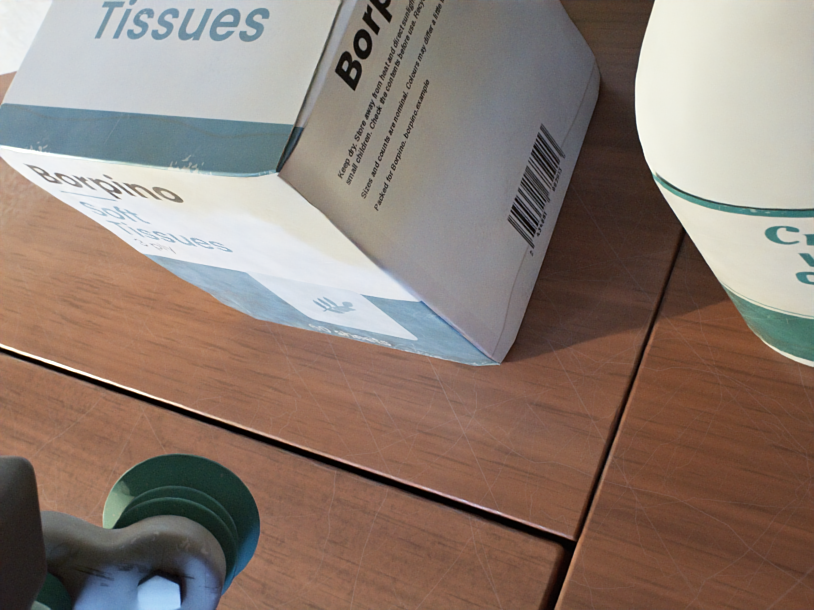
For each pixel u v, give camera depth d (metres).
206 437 0.406
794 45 0.190
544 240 0.365
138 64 0.305
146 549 0.215
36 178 0.336
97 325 0.458
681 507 0.313
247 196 0.278
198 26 0.299
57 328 0.469
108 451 0.426
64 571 0.216
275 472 0.385
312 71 0.270
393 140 0.292
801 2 0.179
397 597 0.343
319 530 0.366
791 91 0.199
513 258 0.350
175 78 0.294
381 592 0.346
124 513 0.226
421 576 0.342
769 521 0.300
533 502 0.334
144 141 0.290
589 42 0.395
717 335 0.328
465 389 0.362
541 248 0.364
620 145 0.372
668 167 0.233
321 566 0.361
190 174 0.278
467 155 0.321
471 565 0.336
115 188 0.313
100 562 0.216
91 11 0.326
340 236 0.286
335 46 0.271
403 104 0.293
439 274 0.319
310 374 0.395
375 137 0.286
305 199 0.271
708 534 0.306
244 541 0.241
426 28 0.297
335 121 0.273
